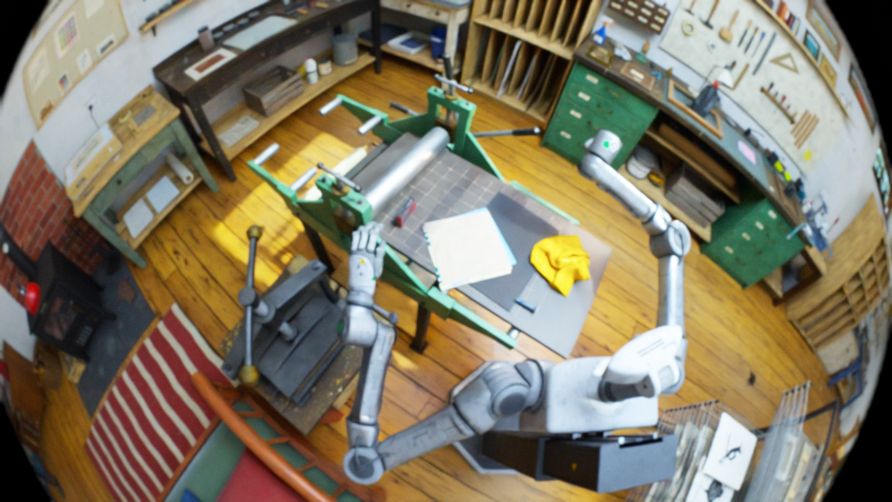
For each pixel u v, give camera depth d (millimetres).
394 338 787
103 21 786
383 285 1623
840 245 1252
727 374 1668
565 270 953
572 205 2252
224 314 1644
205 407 1364
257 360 902
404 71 2919
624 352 497
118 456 1035
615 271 2012
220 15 1638
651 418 598
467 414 645
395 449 663
